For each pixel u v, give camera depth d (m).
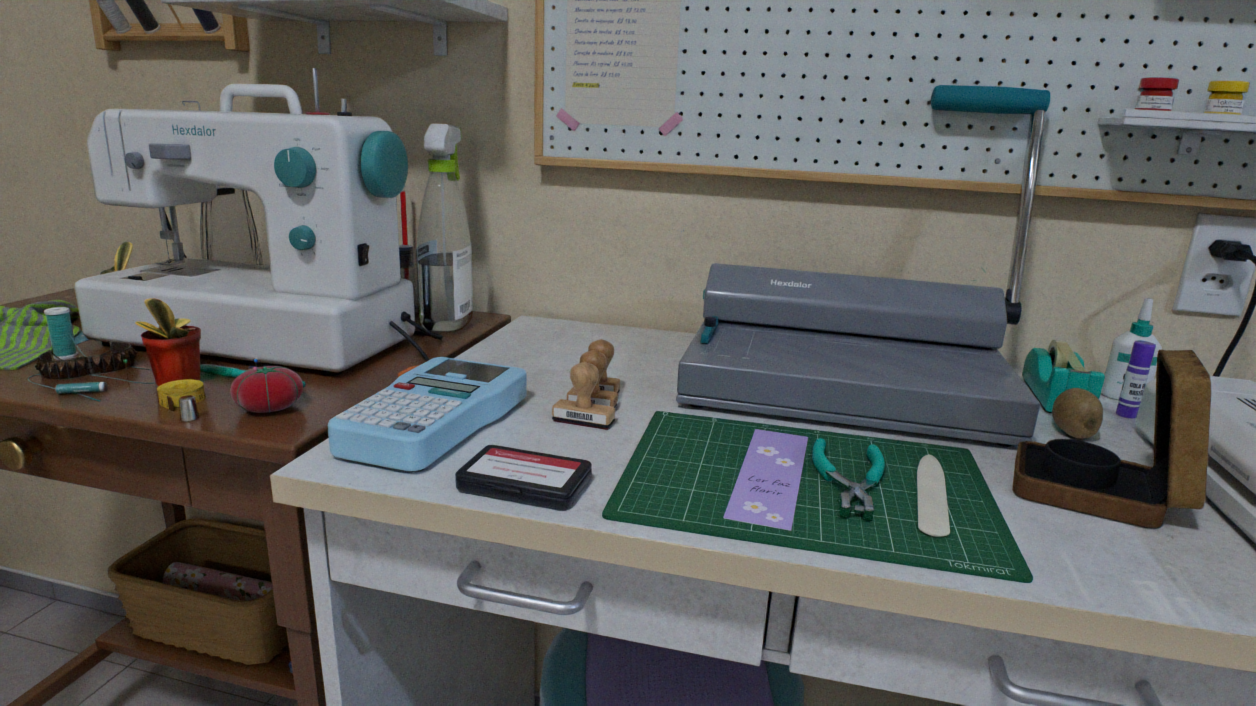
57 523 1.518
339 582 0.671
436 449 0.620
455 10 0.901
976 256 0.942
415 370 0.748
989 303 0.835
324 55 1.076
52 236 1.299
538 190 1.057
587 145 0.997
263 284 0.871
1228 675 0.484
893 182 0.915
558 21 0.959
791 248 0.995
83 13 1.153
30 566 1.582
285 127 0.772
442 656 0.910
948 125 0.906
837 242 0.979
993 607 0.479
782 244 0.997
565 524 0.543
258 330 0.813
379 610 0.747
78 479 0.772
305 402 0.745
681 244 1.030
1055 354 0.849
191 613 1.152
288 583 0.729
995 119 0.870
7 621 1.510
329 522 0.634
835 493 0.599
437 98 1.053
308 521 0.639
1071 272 0.920
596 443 0.680
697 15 0.917
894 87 0.887
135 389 0.759
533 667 1.287
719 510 0.565
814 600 0.543
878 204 0.952
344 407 0.737
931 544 0.530
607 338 1.005
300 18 0.999
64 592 1.567
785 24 0.896
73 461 0.766
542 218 1.068
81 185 1.251
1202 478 0.540
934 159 0.899
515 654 1.184
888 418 0.718
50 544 1.544
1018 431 0.691
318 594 0.662
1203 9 0.789
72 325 0.929
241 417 0.702
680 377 0.757
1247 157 0.819
